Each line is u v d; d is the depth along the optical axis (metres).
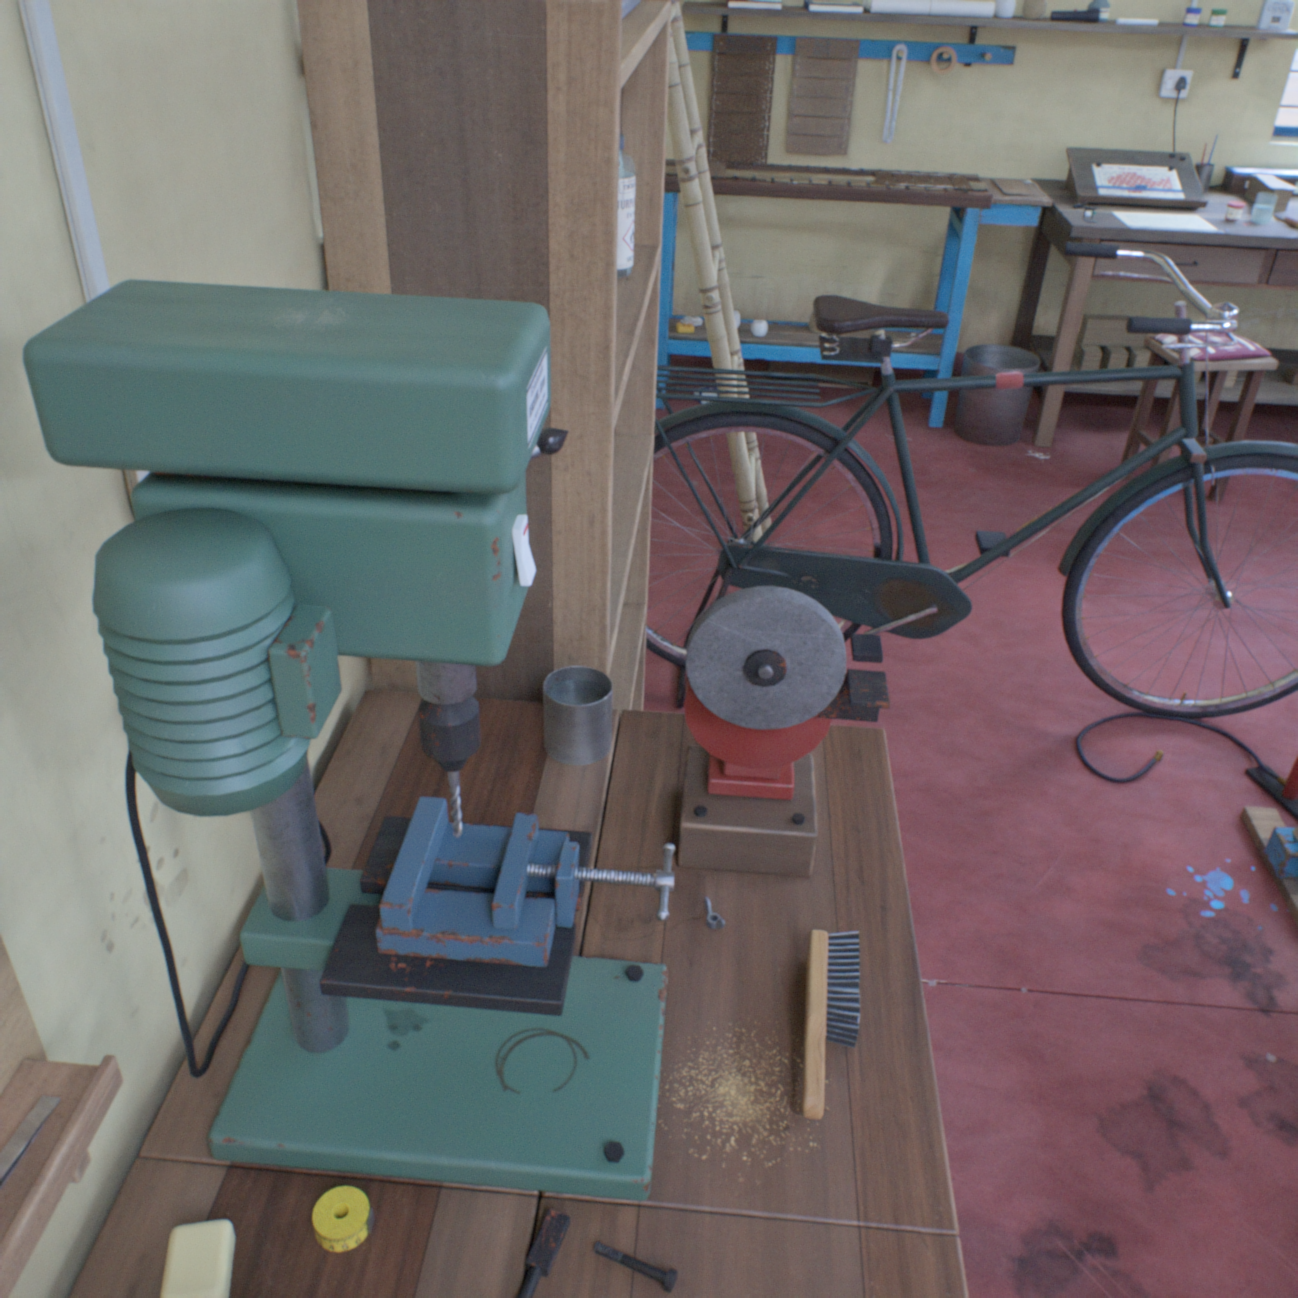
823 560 2.732
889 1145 0.969
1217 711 2.914
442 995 0.837
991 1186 1.866
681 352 4.422
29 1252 0.670
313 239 1.246
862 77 4.392
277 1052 0.990
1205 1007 2.181
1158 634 3.279
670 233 4.181
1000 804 2.647
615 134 1.165
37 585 0.780
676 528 3.720
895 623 2.791
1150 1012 2.167
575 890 0.892
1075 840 2.555
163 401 0.633
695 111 3.028
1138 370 2.484
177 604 0.601
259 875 1.222
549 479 1.373
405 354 0.625
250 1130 0.929
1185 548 3.718
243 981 1.090
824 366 4.763
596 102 1.150
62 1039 0.854
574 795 1.325
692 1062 1.031
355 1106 0.950
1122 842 2.554
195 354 0.622
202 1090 0.992
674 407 4.570
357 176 1.206
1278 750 2.849
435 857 0.909
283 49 1.129
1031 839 2.553
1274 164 4.436
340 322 0.665
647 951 1.136
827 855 1.256
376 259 1.251
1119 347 4.392
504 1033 1.014
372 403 0.624
